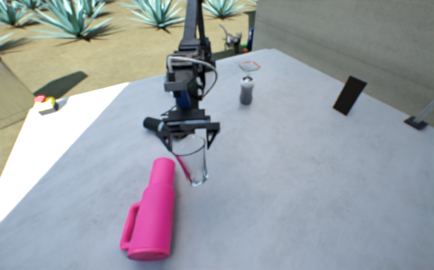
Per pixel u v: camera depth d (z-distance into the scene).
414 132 0.729
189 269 0.433
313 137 0.726
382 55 1.138
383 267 0.425
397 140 0.702
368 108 0.847
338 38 1.346
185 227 0.500
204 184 0.592
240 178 0.604
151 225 0.422
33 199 0.573
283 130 0.760
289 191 0.566
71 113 0.890
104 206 0.550
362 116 0.808
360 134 0.730
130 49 3.464
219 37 3.806
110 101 0.954
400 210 0.515
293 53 1.774
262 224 0.500
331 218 0.505
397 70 1.094
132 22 4.914
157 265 0.441
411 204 0.526
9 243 0.485
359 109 0.844
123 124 0.819
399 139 0.705
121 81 2.573
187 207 0.540
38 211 0.545
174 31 4.208
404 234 0.472
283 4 1.697
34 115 0.887
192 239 0.479
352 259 0.437
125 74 2.724
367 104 0.869
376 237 0.469
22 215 0.538
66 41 3.926
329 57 1.455
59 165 0.665
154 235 0.409
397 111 0.825
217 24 4.518
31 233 0.501
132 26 4.626
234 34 3.917
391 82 1.140
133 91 1.019
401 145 0.683
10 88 1.840
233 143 0.716
